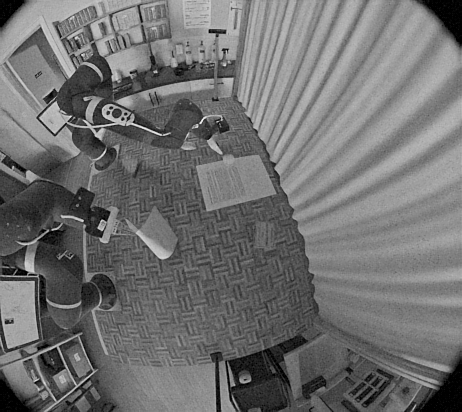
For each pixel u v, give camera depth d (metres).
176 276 0.603
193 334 0.504
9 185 0.874
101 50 0.642
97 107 0.250
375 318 0.226
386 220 0.249
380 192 0.254
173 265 0.620
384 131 0.200
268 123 0.786
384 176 0.239
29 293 0.125
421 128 0.098
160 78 1.023
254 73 0.712
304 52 0.321
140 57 0.944
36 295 0.148
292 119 0.554
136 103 1.070
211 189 0.769
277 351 1.017
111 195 0.714
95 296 0.404
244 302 0.580
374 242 0.286
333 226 0.481
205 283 0.603
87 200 0.253
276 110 0.672
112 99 0.446
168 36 0.810
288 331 0.524
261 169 0.838
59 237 1.220
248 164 0.844
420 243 0.137
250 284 0.613
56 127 0.351
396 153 0.181
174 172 0.792
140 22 0.534
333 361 0.409
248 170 0.828
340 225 0.444
